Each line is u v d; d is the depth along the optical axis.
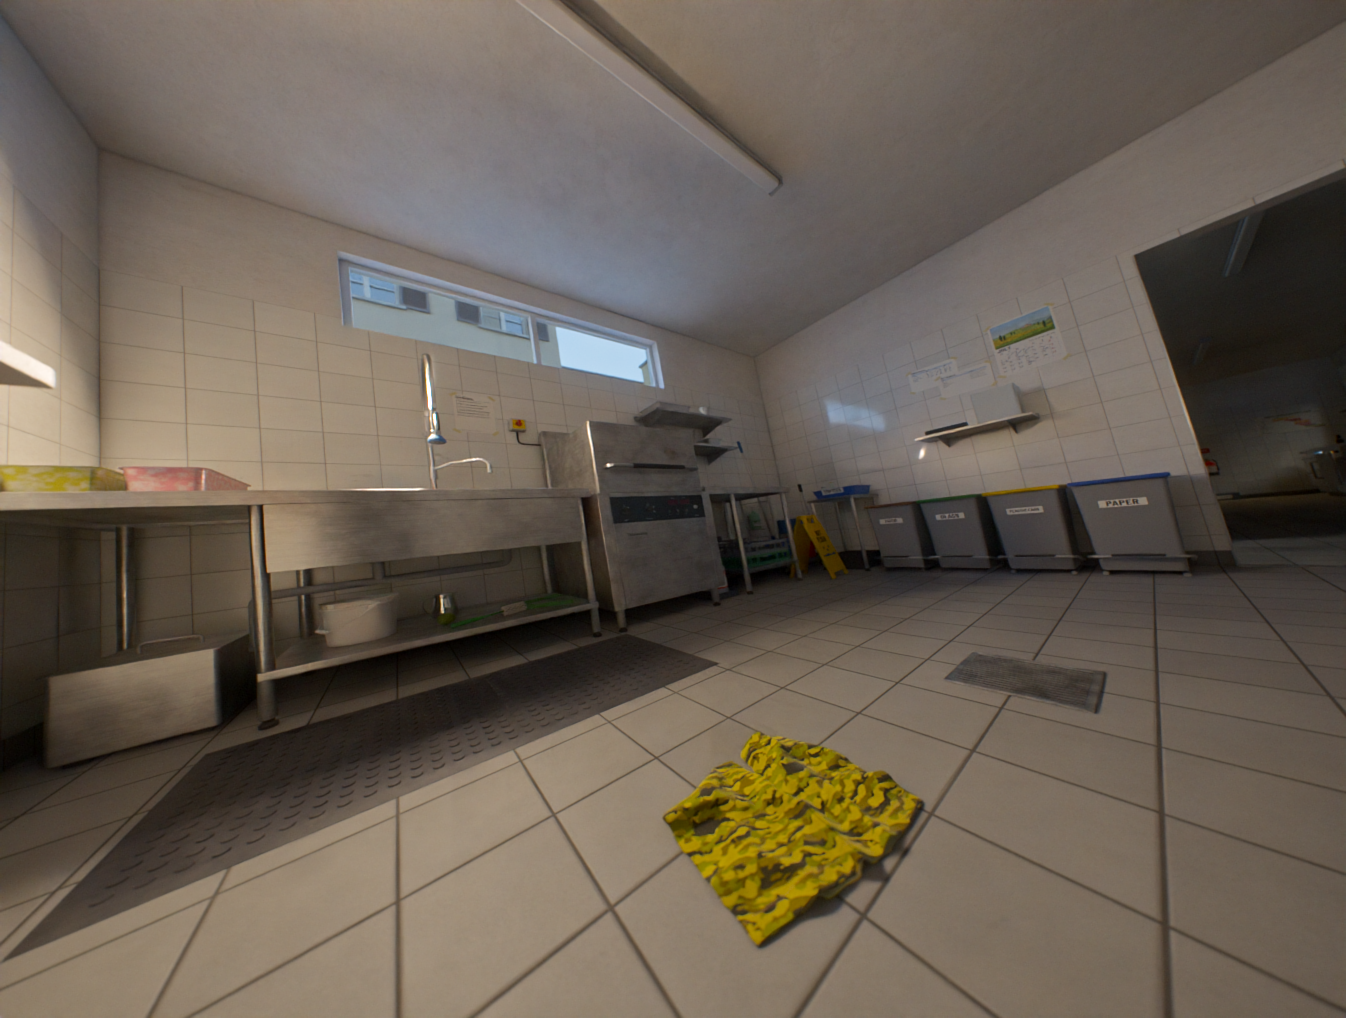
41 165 1.207
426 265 2.135
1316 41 1.520
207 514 1.297
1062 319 2.138
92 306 1.370
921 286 2.675
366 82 1.359
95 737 0.927
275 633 1.511
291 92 1.366
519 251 2.205
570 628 1.852
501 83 1.402
